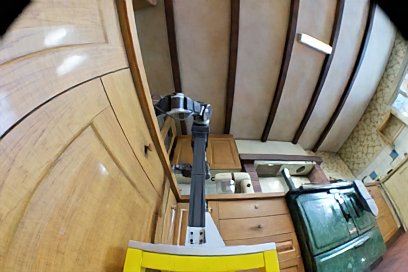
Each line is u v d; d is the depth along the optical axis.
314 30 0.608
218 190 1.096
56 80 0.084
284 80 1.199
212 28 0.853
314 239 0.571
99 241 0.189
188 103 0.512
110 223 0.233
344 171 1.766
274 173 1.712
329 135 1.826
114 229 0.243
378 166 1.052
